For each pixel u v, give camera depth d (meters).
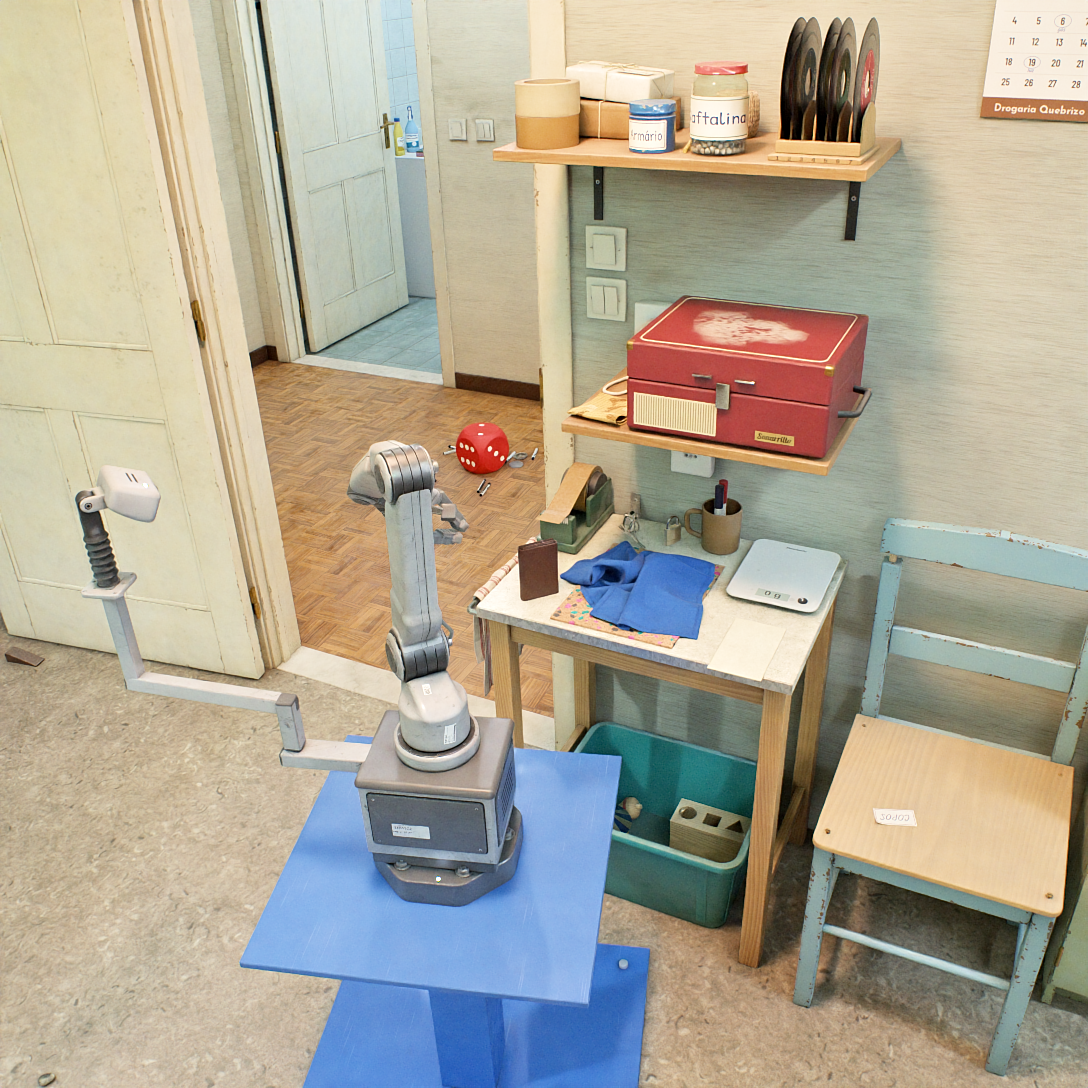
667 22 1.735
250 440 2.740
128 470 1.451
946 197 1.670
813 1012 1.994
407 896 1.538
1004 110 1.572
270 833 2.458
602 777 1.763
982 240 1.676
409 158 5.835
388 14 5.691
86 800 2.572
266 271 5.087
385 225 5.740
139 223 2.356
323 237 5.280
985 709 2.067
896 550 1.881
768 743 1.804
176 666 3.054
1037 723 2.030
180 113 2.301
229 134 4.807
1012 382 1.757
